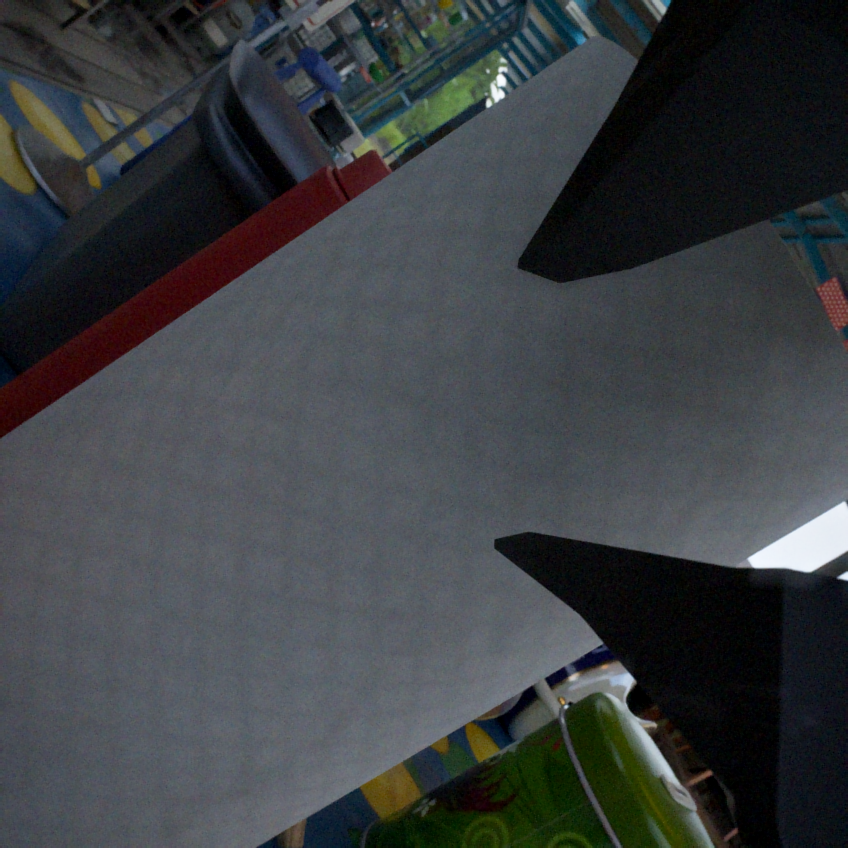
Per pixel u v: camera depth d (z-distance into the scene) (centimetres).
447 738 66.6
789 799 10.0
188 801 23.1
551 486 20.9
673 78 13.9
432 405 20.8
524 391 20.5
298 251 24.0
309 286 22.7
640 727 48.0
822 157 15.3
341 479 21.1
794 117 14.4
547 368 20.5
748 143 15.0
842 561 868.3
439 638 22.0
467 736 70.8
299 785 23.9
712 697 10.9
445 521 21.0
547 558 15.7
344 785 24.9
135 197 42.7
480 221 21.4
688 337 20.1
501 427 20.6
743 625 10.6
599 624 13.6
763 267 19.9
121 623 21.9
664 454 20.8
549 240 17.7
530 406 20.5
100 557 22.1
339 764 23.8
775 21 12.6
